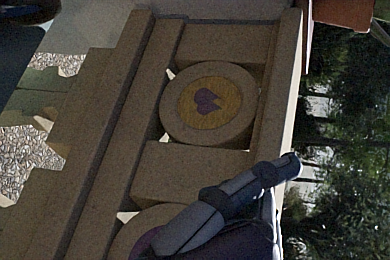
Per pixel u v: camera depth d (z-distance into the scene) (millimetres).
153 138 644
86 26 854
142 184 577
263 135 529
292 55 589
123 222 570
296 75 647
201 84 656
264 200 198
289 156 202
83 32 874
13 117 742
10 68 633
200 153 584
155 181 575
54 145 664
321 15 738
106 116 611
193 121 622
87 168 570
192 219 169
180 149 594
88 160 575
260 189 189
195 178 564
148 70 673
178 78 667
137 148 596
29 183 625
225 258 160
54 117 734
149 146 608
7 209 614
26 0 583
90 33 870
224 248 162
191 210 174
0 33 607
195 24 725
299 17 626
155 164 589
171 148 598
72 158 583
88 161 574
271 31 679
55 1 622
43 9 602
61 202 548
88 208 560
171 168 580
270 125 534
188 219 170
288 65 580
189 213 173
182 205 547
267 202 196
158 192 565
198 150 587
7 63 626
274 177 193
